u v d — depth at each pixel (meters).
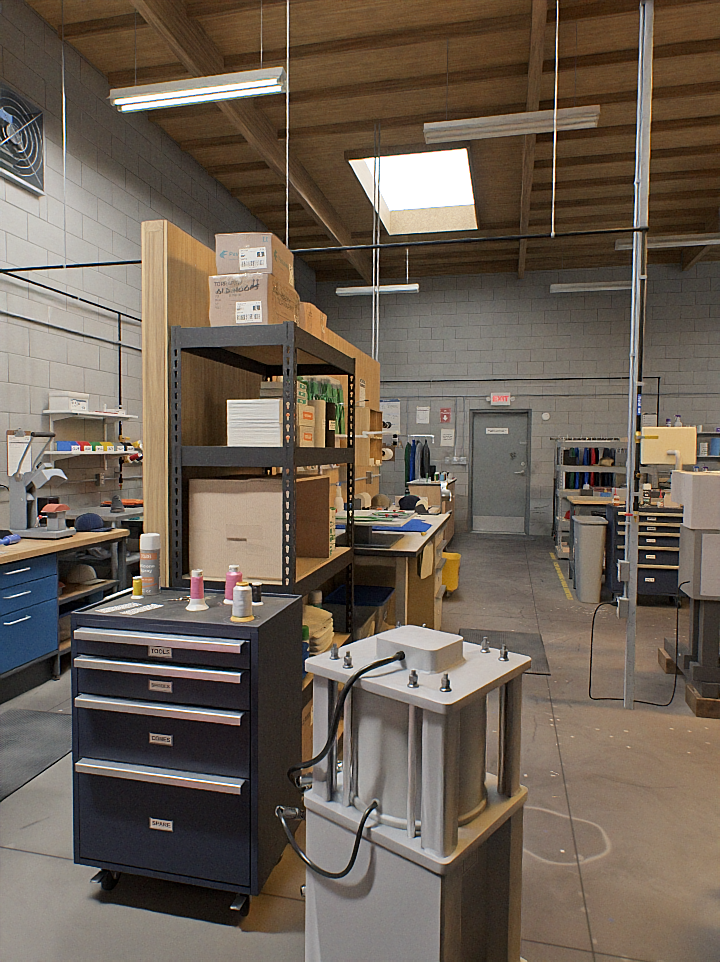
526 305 10.535
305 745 2.587
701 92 5.445
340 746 2.958
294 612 2.102
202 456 2.301
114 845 1.931
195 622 1.840
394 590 4.293
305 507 2.796
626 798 2.600
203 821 1.859
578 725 3.288
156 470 2.337
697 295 9.947
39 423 4.728
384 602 3.947
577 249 9.727
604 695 3.694
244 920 1.911
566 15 4.531
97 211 5.342
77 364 5.130
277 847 1.986
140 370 6.004
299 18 4.670
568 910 1.964
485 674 1.583
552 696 3.673
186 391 2.450
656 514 5.655
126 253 5.752
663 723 3.321
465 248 9.971
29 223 4.592
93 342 5.321
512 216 8.589
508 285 10.586
